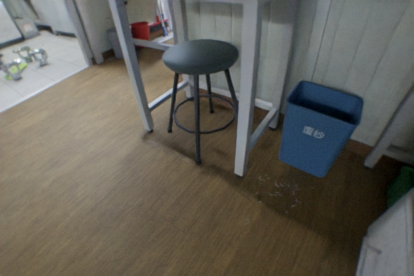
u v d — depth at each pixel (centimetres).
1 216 84.6
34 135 125.6
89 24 177.4
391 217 47.0
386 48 69.1
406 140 82.3
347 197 83.2
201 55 80.7
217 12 101.1
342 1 68.9
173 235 77.5
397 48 67.1
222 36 108.2
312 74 92.5
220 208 84.7
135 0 209.6
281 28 88.3
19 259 71.2
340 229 73.9
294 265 66.6
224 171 98.0
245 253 71.2
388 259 40.5
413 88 64.8
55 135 124.1
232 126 120.3
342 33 75.1
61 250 73.6
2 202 89.9
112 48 211.1
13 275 67.3
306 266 65.9
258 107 121.7
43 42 288.8
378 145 82.2
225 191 90.3
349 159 97.9
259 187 90.6
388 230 45.7
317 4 74.3
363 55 75.0
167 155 107.1
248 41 54.2
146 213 84.6
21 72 207.8
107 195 91.4
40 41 295.4
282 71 91.5
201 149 108.8
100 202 88.9
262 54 101.5
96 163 105.5
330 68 85.9
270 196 87.0
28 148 116.8
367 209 78.4
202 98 142.4
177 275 67.0
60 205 88.1
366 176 89.9
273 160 100.9
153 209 85.8
